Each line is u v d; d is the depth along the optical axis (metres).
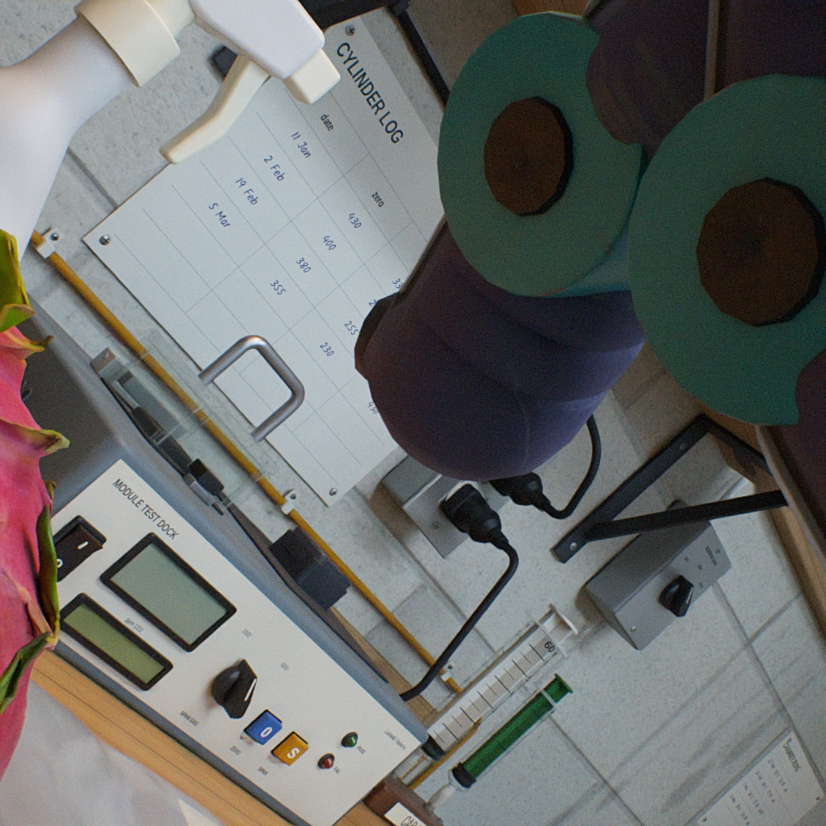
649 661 1.195
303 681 0.563
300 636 0.548
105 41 0.406
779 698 1.368
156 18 0.407
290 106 0.716
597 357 0.075
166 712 0.528
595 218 0.066
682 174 0.051
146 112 0.675
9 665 0.190
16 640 0.199
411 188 0.787
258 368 0.791
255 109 0.705
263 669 0.546
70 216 0.680
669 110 0.061
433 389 0.077
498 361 0.074
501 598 1.032
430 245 0.078
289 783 0.592
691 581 1.085
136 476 0.463
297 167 0.737
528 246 0.069
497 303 0.073
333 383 0.828
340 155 0.748
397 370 0.079
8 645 0.197
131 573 0.481
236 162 0.715
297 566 0.623
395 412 0.080
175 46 0.417
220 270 0.743
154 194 0.698
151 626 0.501
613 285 0.069
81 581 0.472
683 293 0.051
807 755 1.472
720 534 1.155
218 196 0.719
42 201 0.418
